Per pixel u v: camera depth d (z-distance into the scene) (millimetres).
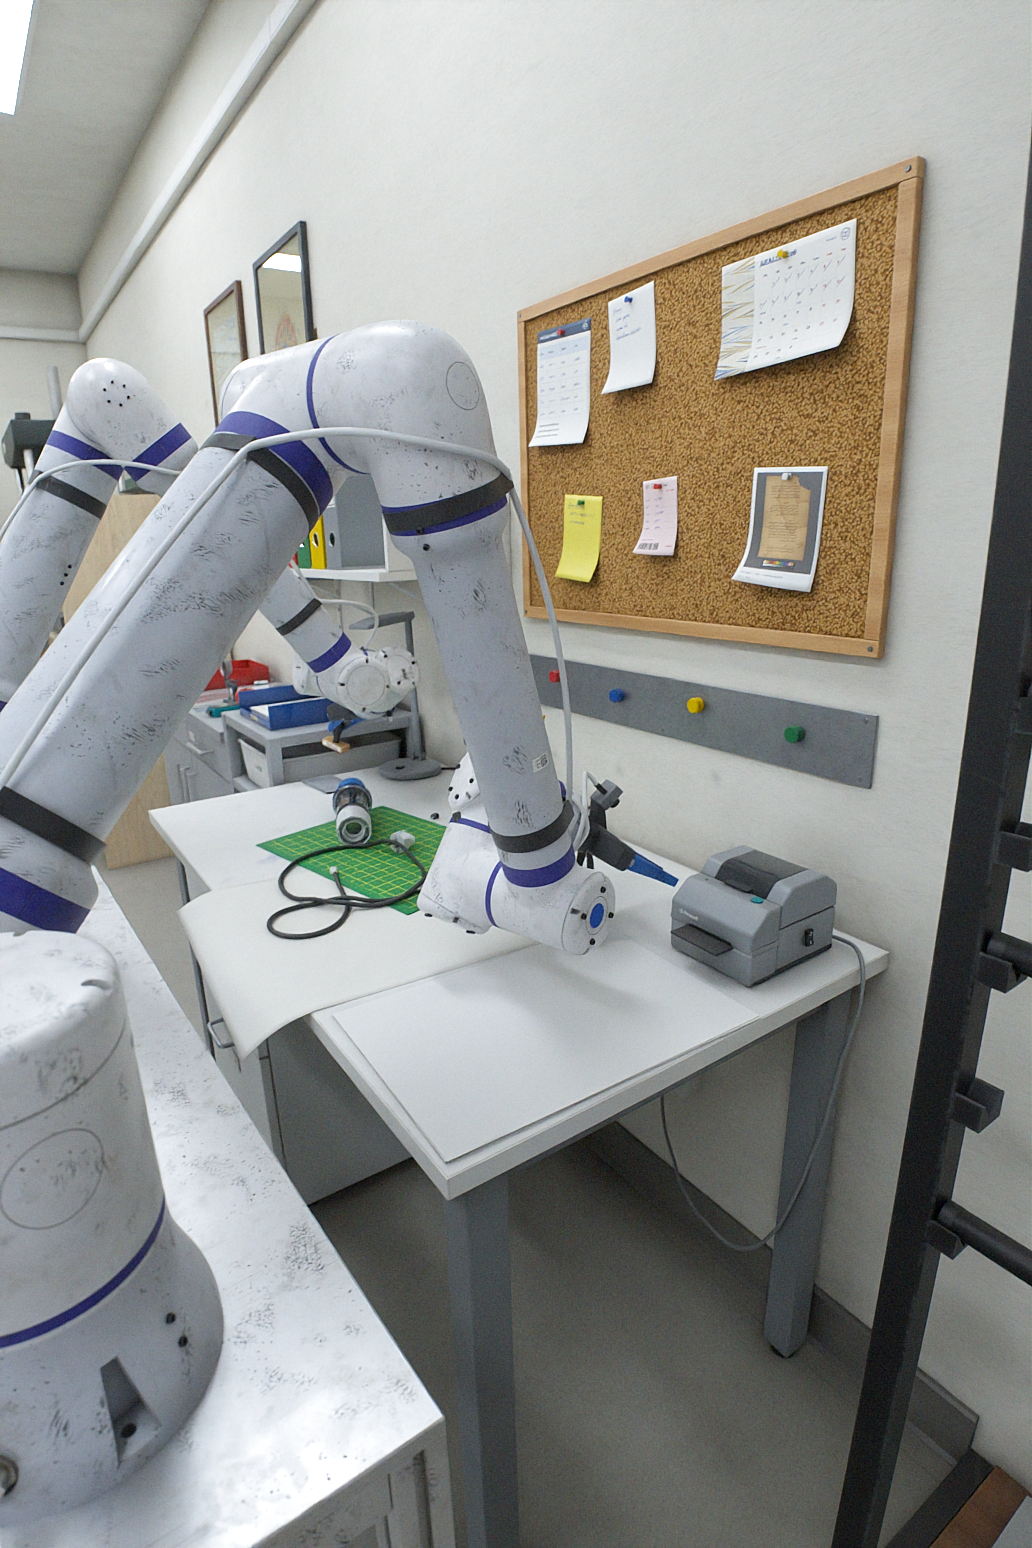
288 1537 431
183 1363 486
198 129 2739
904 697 1018
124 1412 475
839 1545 859
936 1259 728
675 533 1266
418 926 1202
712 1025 934
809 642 1099
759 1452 1162
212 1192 665
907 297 902
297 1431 478
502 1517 947
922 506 953
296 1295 570
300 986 1045
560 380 1423
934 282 889
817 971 1048
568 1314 1396
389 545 1511
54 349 5044
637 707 1428
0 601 1248
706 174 1107
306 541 1785
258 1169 690
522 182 1423
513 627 777
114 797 629
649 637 1378
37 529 1248
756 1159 1391
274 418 699
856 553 1023
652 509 1301
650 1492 1116
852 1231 1241
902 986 1094
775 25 977
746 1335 1345
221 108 2425
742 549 1170
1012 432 531
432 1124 788
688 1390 1258
